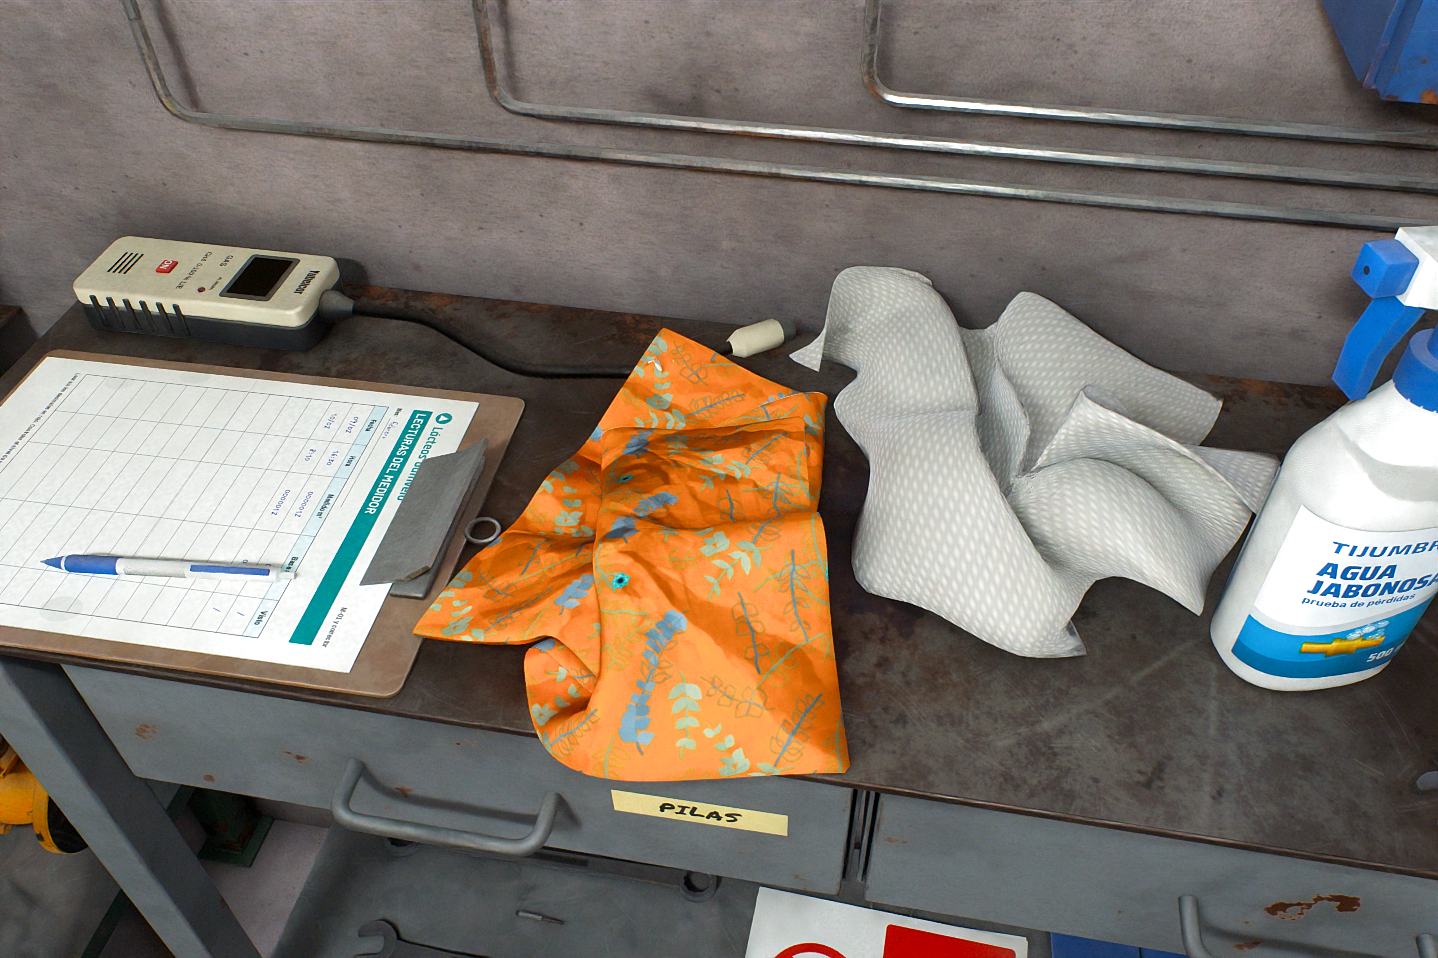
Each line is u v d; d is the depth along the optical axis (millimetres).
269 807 1458
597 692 533
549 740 555
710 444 680
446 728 640
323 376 760
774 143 705
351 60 718
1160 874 612
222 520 662
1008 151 654
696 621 550
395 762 677
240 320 767
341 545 647
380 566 632
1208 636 604
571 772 649
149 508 669
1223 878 603
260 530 656
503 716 571
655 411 722
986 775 546
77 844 1205
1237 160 660
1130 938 664
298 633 603
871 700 576
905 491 619
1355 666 564
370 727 654
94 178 818
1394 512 487
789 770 543
